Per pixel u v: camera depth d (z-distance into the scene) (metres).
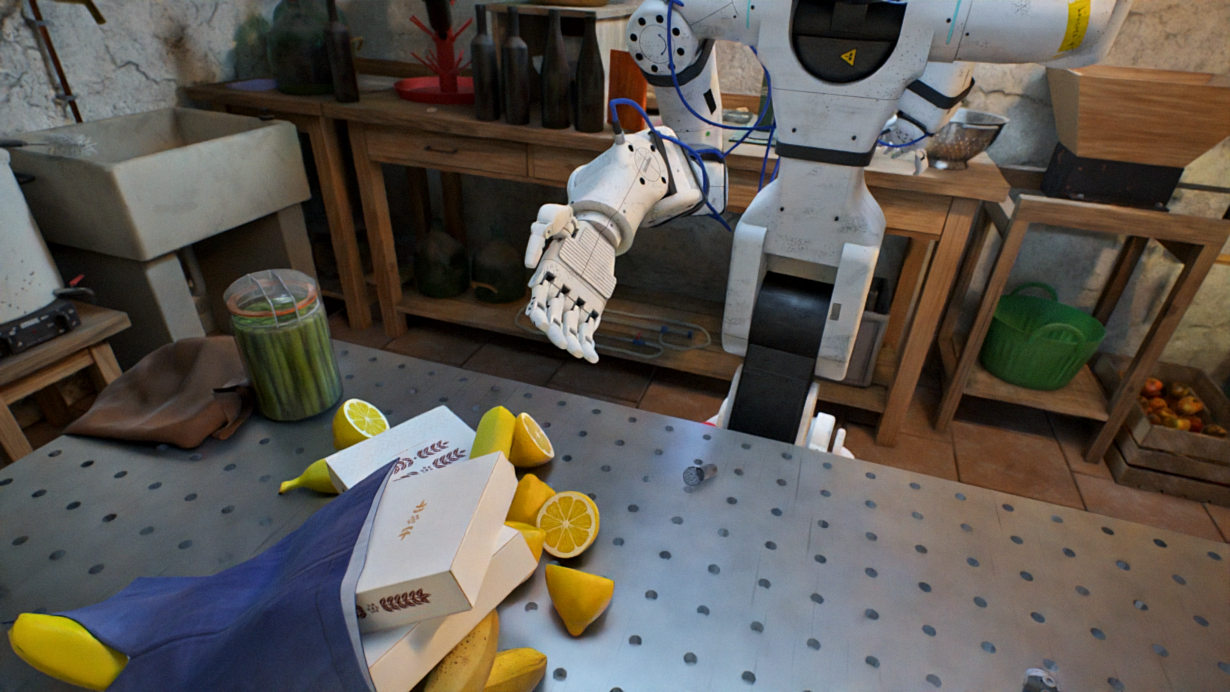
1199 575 0.656
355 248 2.317
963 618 0.598
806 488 0.742
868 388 2.010
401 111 1.916
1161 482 1.834
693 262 2.505
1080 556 0.671
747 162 1.648
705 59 0.851
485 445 0.607
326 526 0.504
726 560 0.645
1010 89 1.900
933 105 1.066
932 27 0.676
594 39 1.668
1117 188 1.666
